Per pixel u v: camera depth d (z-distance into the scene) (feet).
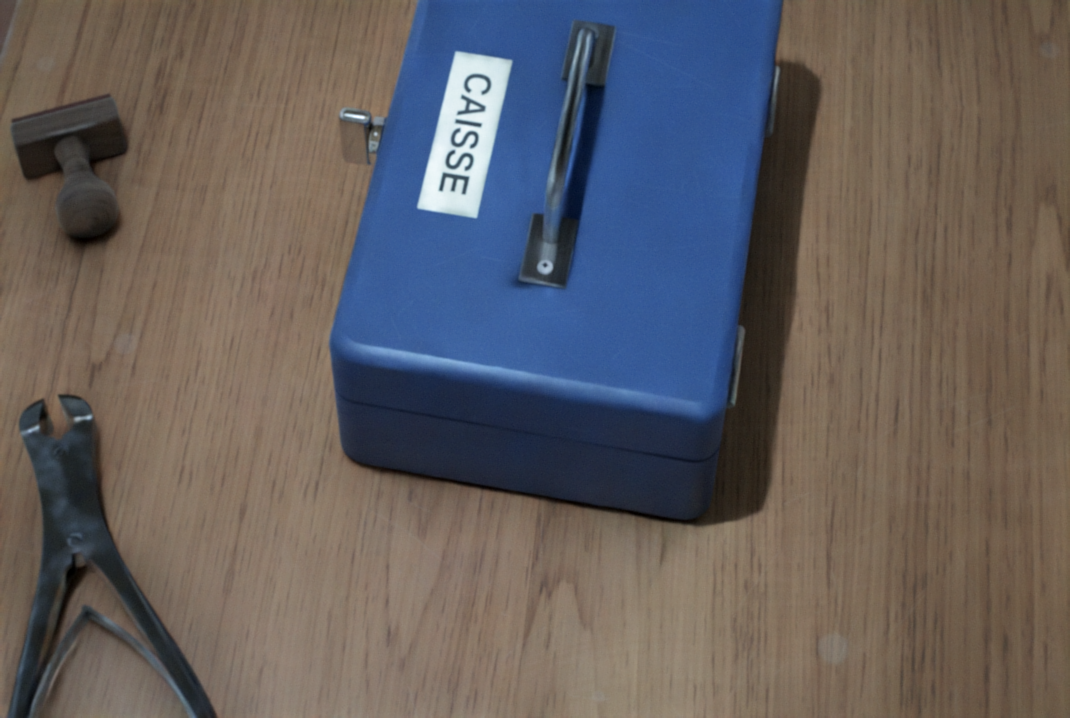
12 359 3.308
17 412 3.257
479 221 3.096
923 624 3.093
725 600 3.108
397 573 3.122
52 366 3.303
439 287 3.033
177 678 2.957
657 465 3.047
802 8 3.722
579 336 2.993
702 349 2.985
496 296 3.026
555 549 3.148
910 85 3.633
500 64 3.253
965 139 3.573
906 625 3.091
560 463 3.093
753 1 3.332
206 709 2.935
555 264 3.049
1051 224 3.481
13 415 3.254
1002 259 3.442
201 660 3.043
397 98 3.220
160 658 2.993
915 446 3.252
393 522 3.167
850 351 3.343
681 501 3.115
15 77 3.609
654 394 2.944
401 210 3.104
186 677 2.959
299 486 3.197
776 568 3.137
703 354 2.980
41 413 3.173
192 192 3.486
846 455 3.242
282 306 3.370
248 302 3.373
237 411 3.265
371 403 3.057
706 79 3.246
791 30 3.695
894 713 3.018
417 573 3.123
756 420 3.272
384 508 3.180
